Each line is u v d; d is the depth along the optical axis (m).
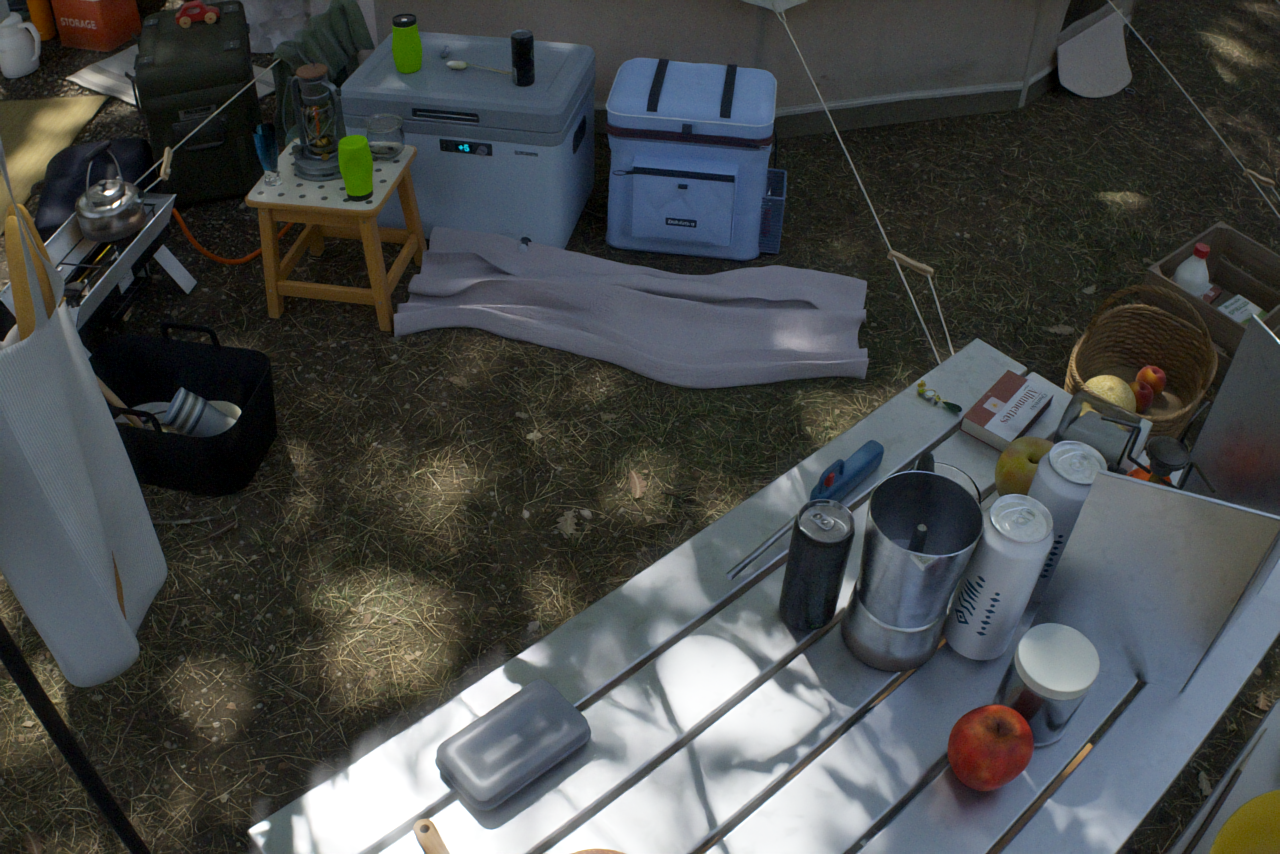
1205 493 1.125
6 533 1.292
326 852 0.866
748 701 0.979
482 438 2.365
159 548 1.603
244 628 1.991
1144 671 0.975
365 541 2.151
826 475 1.112
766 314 2.621
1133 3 3.932
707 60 3.137
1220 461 1.093
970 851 0.865
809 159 3.237
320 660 1.944
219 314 2.681
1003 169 3.226
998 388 1.260
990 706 0.896
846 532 0.960
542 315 2.609
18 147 3.342
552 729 0.930
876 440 1.225
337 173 2.495
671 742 0.949
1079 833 0.872
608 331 2.564
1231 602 0.885
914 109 3.398
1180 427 2.238
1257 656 0.998
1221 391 1.077
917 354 2.577
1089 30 3.646
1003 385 1.264
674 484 2.265
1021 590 0.931
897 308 2.706
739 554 1.105
